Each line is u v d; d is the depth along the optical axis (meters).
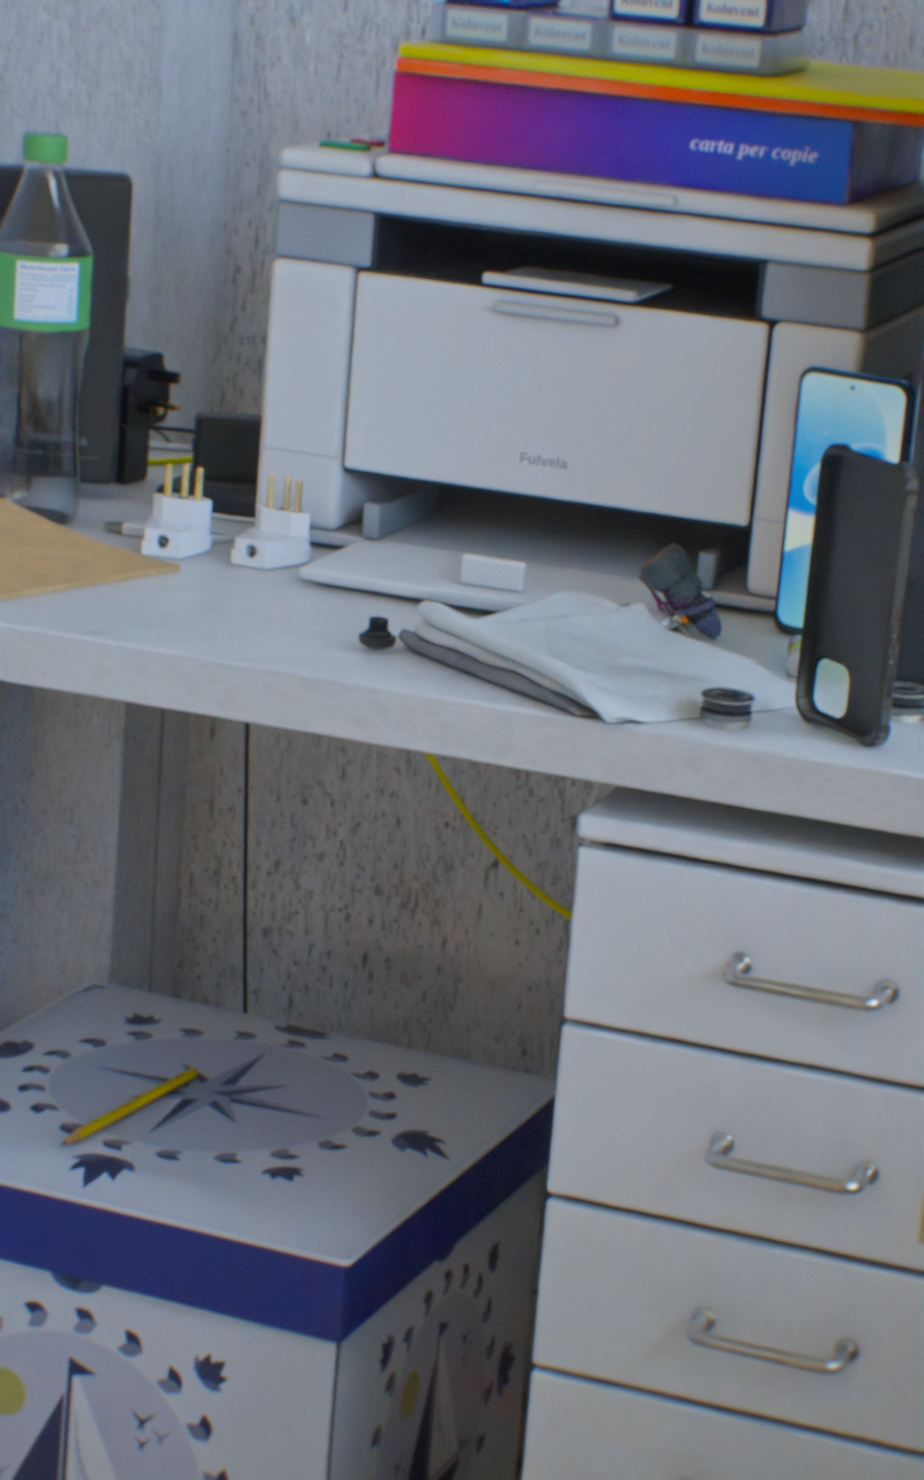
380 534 2.351
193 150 2.733
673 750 1.974
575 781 2.802
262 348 2.816
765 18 2.252
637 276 2.395
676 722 1.997
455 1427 2.467
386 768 2.853
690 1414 2.062
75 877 2.817
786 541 2.222
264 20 2.761
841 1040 1.987
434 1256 2.351
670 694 2.023
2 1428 2.335
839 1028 1.986
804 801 1.955
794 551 2.220
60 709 2.791
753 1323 2.038
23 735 2.806
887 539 1.960
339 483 2.355
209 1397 2.272
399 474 2.337
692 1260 2.043
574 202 2.271
